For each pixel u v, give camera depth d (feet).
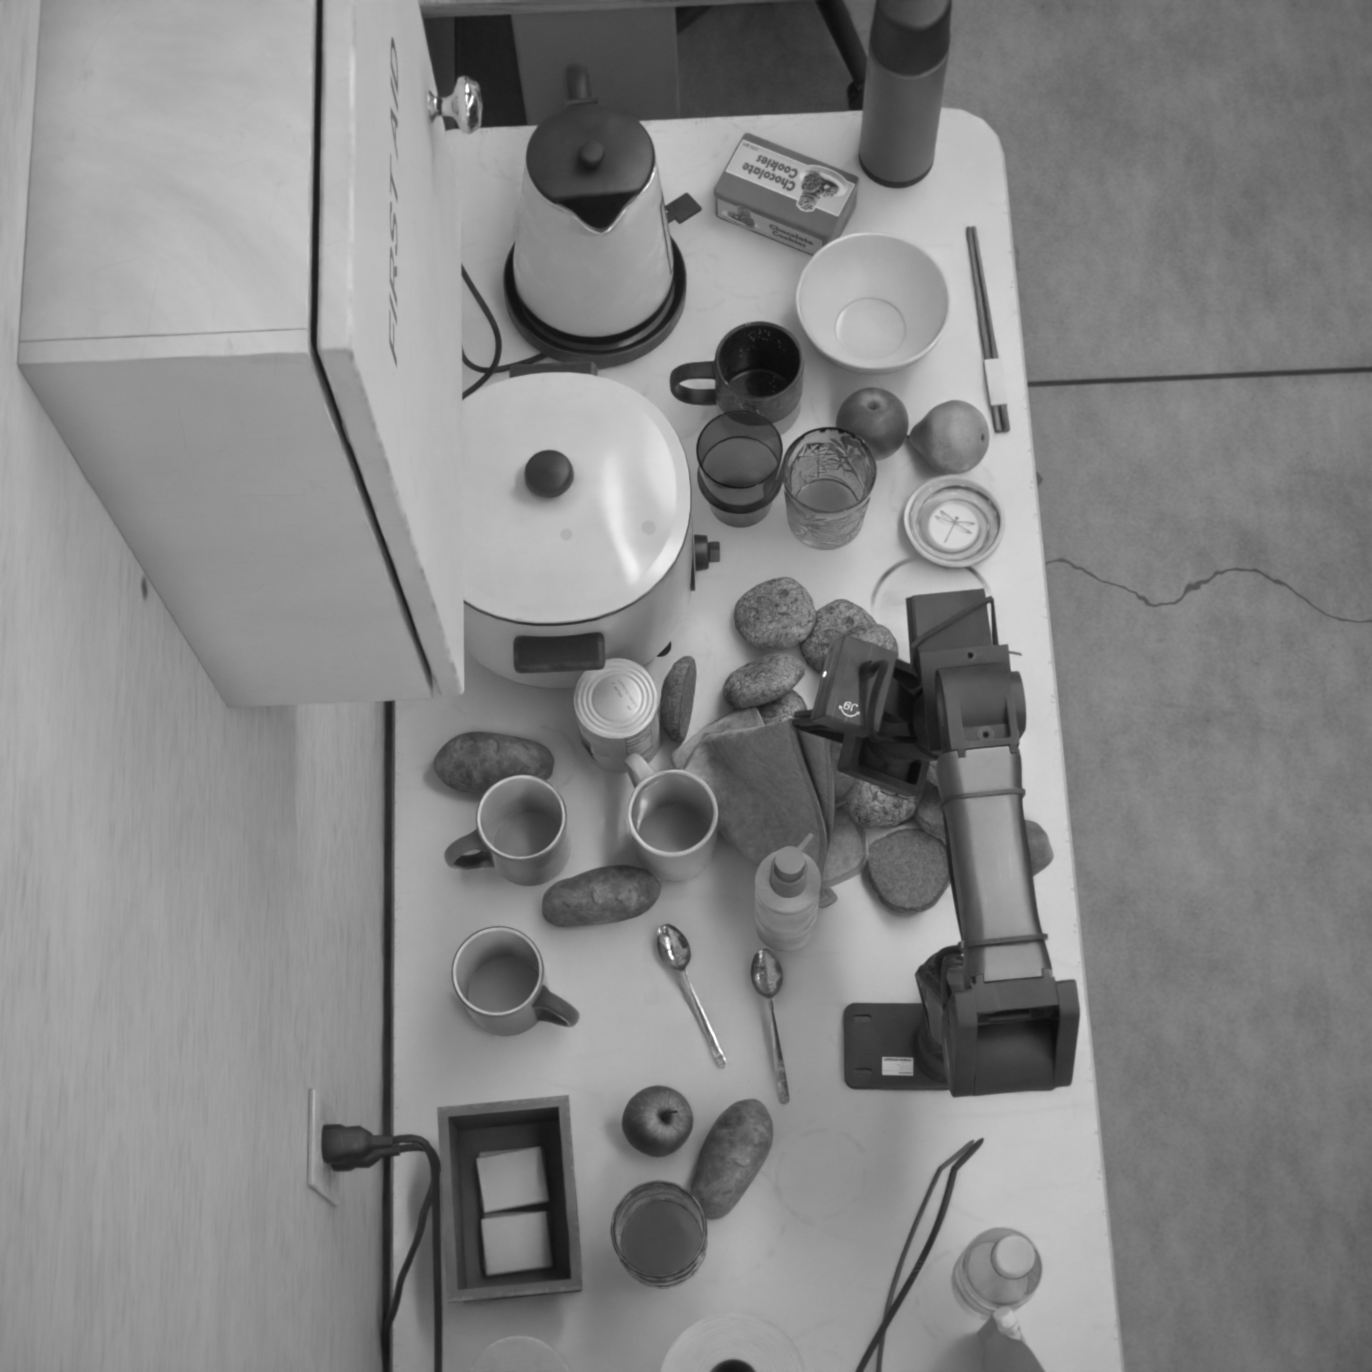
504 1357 6.118
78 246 3.508
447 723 7.172
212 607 4.345
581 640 6.692
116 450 3.718
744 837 6.955
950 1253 6.600
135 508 3.924
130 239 3.510
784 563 7.329
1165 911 9.444
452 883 6.999
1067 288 10.419
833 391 7.529
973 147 7.827
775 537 7.359
